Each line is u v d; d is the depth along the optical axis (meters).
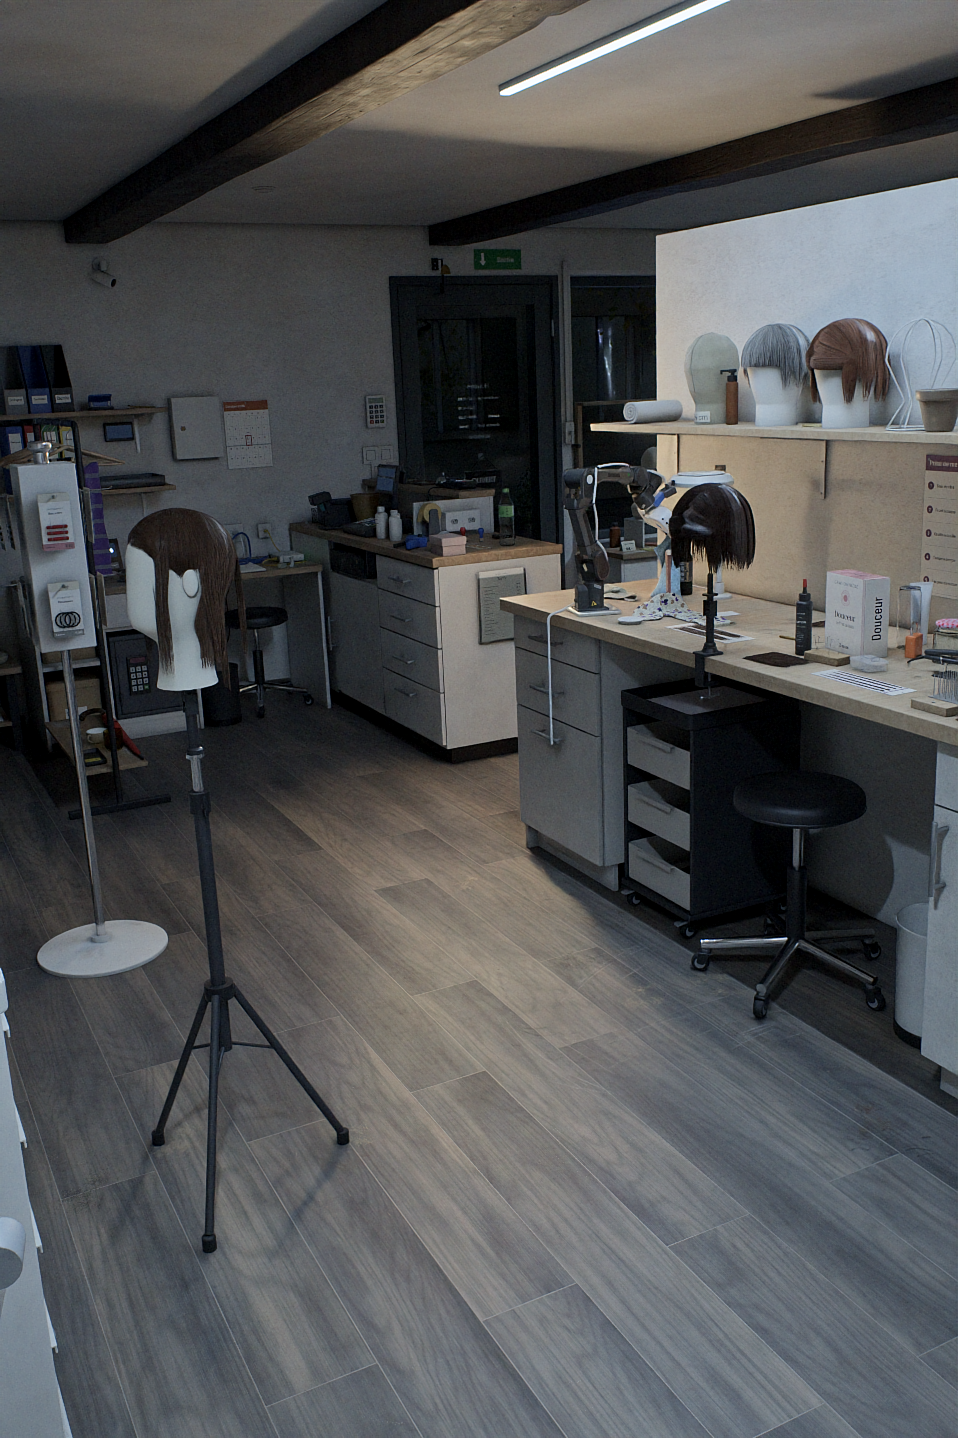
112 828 4.942
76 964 3.743
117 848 4.726
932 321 3.323
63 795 5.369
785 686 3.062
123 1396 2.159
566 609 4.060
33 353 6.126
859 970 3.340
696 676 3.362
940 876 2.777
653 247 7.550
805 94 3.879
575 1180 2.683
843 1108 2.900
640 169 5.148
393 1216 2.592
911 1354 2.178
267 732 6.203
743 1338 2.230
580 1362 2.191
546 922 3.941
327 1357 2.226
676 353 4.307
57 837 4.868
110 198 5.168
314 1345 2.255
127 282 6.265
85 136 4.064
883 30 3.154
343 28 2.933
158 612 2.349
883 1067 3.060
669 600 3.904
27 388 5.921
